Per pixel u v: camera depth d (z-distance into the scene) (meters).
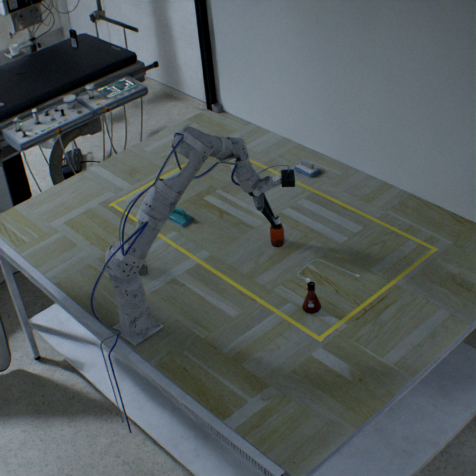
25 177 4.288
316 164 3.304
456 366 3.077
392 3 2.677
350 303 2.581
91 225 3.072
